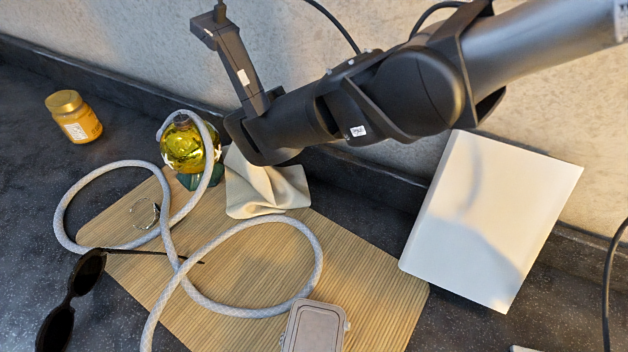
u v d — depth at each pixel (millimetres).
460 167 418
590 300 463
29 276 469
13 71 820
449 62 196
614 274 451
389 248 511
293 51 468
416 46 205
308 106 304
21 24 743
